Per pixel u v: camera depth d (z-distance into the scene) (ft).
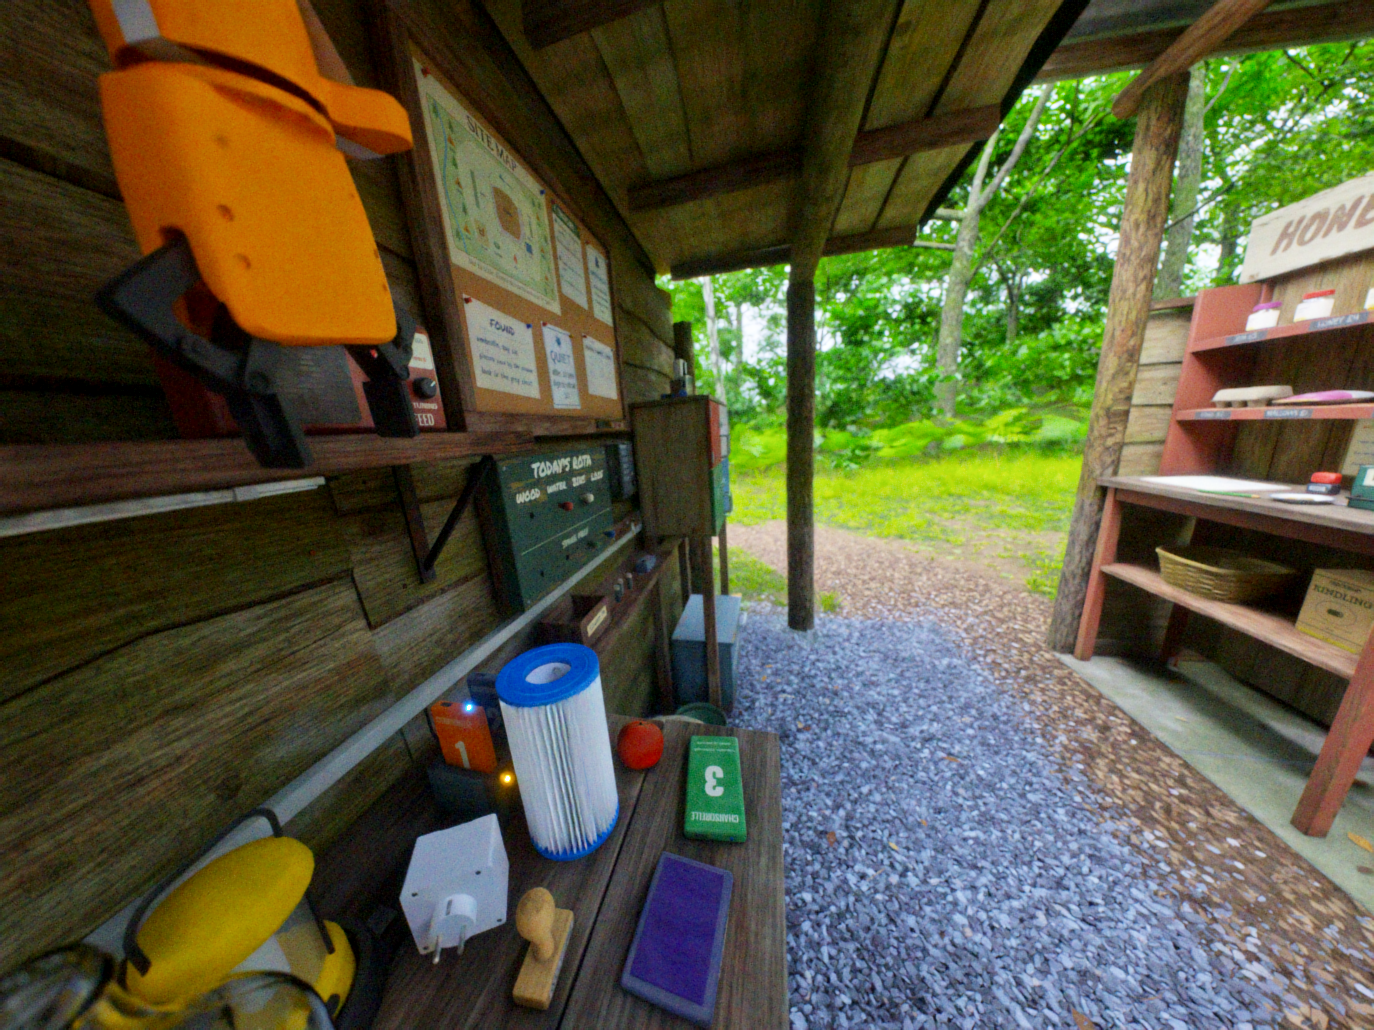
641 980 1.001
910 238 5.849
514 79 3.428
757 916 1.142
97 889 0.979
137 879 1.043
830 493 20.465
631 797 1.566
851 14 2.302
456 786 1.466
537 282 2.772
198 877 0.878
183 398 0.906
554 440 3.235
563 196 3.069
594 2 2.547
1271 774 3.988
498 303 2.364
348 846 1.464
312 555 1.486
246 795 1.279
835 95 2.864
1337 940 2.739
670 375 7.160
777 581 10.343
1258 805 3.706
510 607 2.433
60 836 0.934
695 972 1.003
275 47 0.527
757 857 1.302
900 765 4.591
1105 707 5.123
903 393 25.865
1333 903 2.940
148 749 1.086
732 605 6.434
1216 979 2.633
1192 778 4.055
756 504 20.642
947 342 29.658
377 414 0.914
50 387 0.937
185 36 0.473
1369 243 3.552
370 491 1.709
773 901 1.175
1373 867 3.117
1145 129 4.595
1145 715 4.912
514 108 2.788
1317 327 3.622
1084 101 39.624
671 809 1.500
